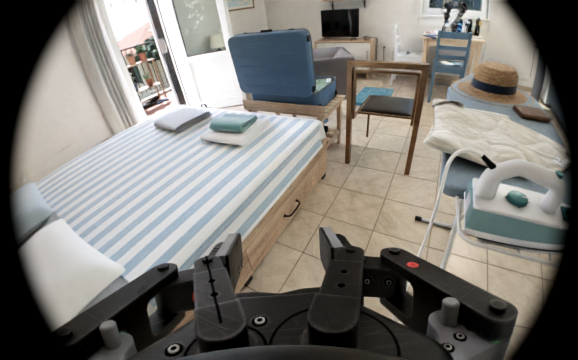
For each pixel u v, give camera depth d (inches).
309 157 65.29
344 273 3.19
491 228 15.33
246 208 46.30
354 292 2.73
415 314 3.38
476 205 15.48
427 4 132.23
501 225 14.92
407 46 149.48
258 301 3.07
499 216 14.84
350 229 62.07
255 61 70.18
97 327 2.46
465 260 50.75
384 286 4.06
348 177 79.22
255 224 48.94
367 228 61.70
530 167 13.42
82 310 27.99
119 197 49.24
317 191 75.38
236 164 54.14
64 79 85.58
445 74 147.47
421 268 3.52
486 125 26.38
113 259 35.94
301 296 3.13
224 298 2.76
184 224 40.63
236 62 73.61
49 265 29.66
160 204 45.78
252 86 76.70
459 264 50.25
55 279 27.73
